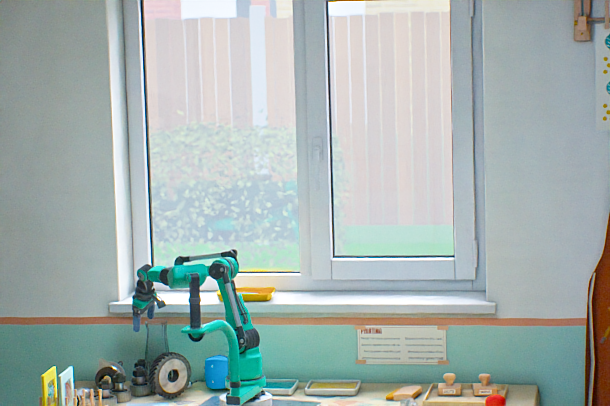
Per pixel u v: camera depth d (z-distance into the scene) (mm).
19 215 5390
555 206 5127
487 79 5110
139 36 5437
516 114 5110
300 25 5351
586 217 5117
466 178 5311
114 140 5330
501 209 5153
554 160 5110
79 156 5335
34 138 5350
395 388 5192
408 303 5210
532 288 5170
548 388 5202
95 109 5308
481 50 5275
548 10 5056
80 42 5287
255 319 5316
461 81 5275
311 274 5450
